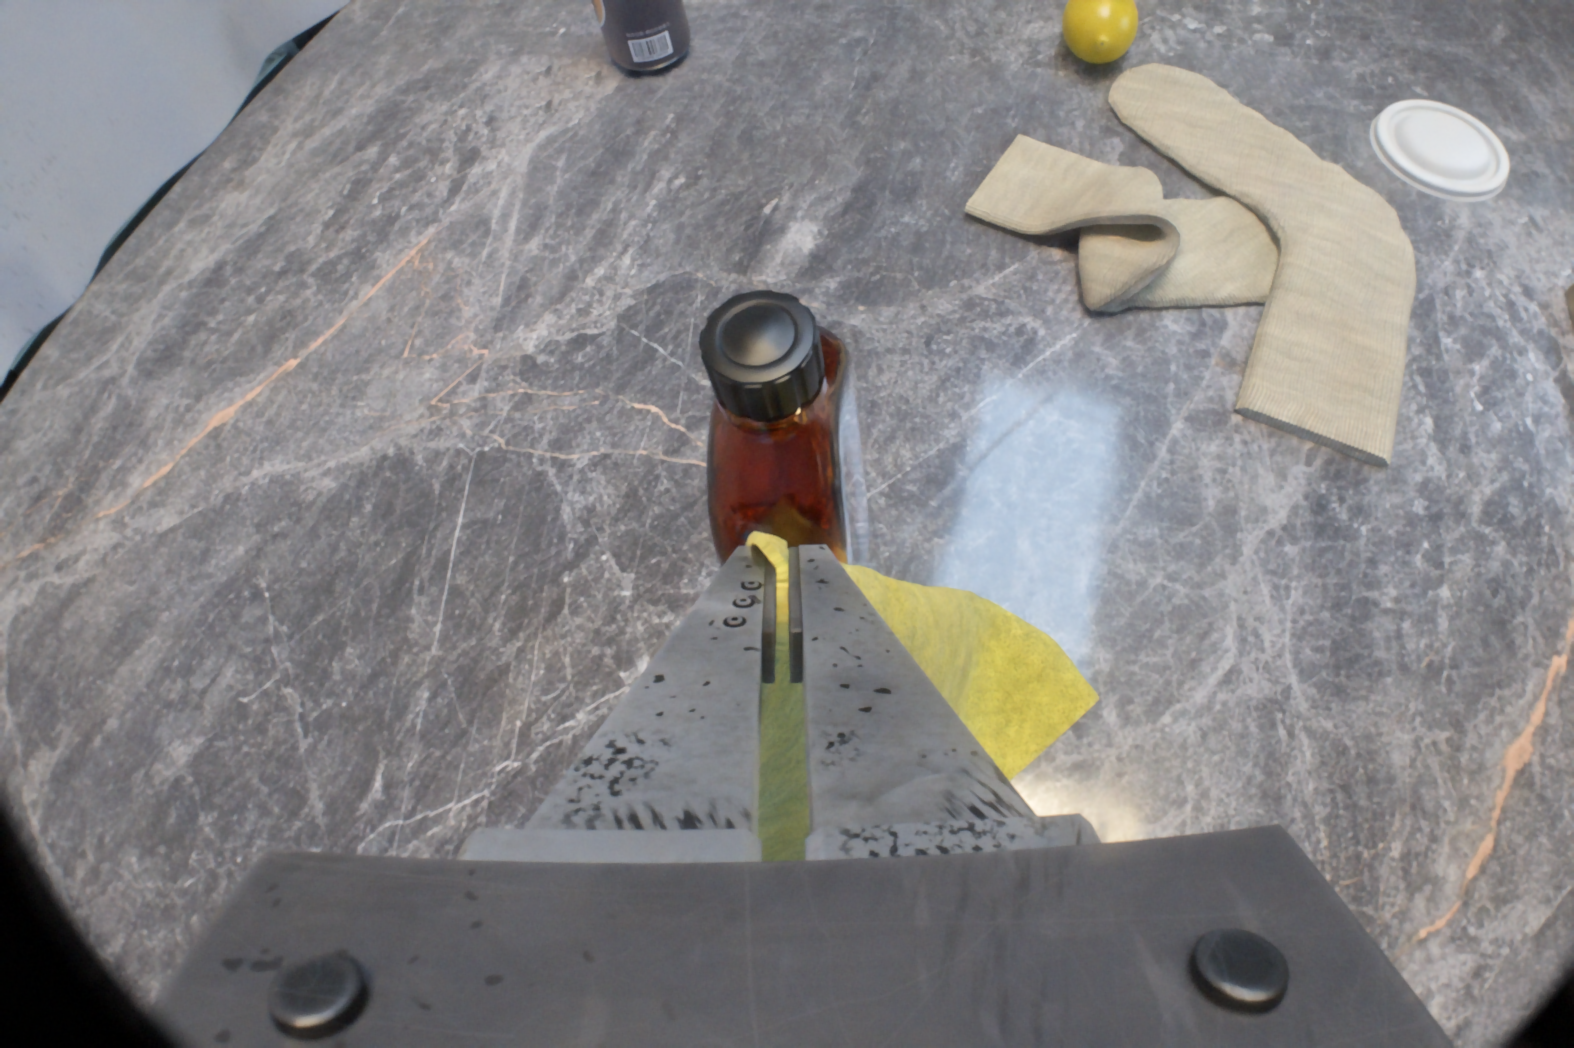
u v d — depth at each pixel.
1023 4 0.636
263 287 0.530
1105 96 0.569
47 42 0.484
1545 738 0.322
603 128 0.589
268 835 0.340
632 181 0.555
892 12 0.641
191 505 0.439
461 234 0.540
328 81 0.658
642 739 0.095
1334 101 0.553
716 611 0.128
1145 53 0.593
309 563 0.415
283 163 0.603
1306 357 0.431
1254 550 0.384
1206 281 0.462
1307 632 0.360
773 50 0.625
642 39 0.586
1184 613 0.370
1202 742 0.339
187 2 0.588
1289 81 0.567
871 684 0.108
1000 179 0.519
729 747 0.094
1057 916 0.054
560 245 0.527
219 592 0.409
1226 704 0.347
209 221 0.574
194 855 0.335
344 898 0.053
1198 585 0.377
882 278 0.492
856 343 0.467
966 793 0.086
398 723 0.367
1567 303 0.447
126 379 0.496
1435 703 0.337
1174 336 0.454
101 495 0.447
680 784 0.087
